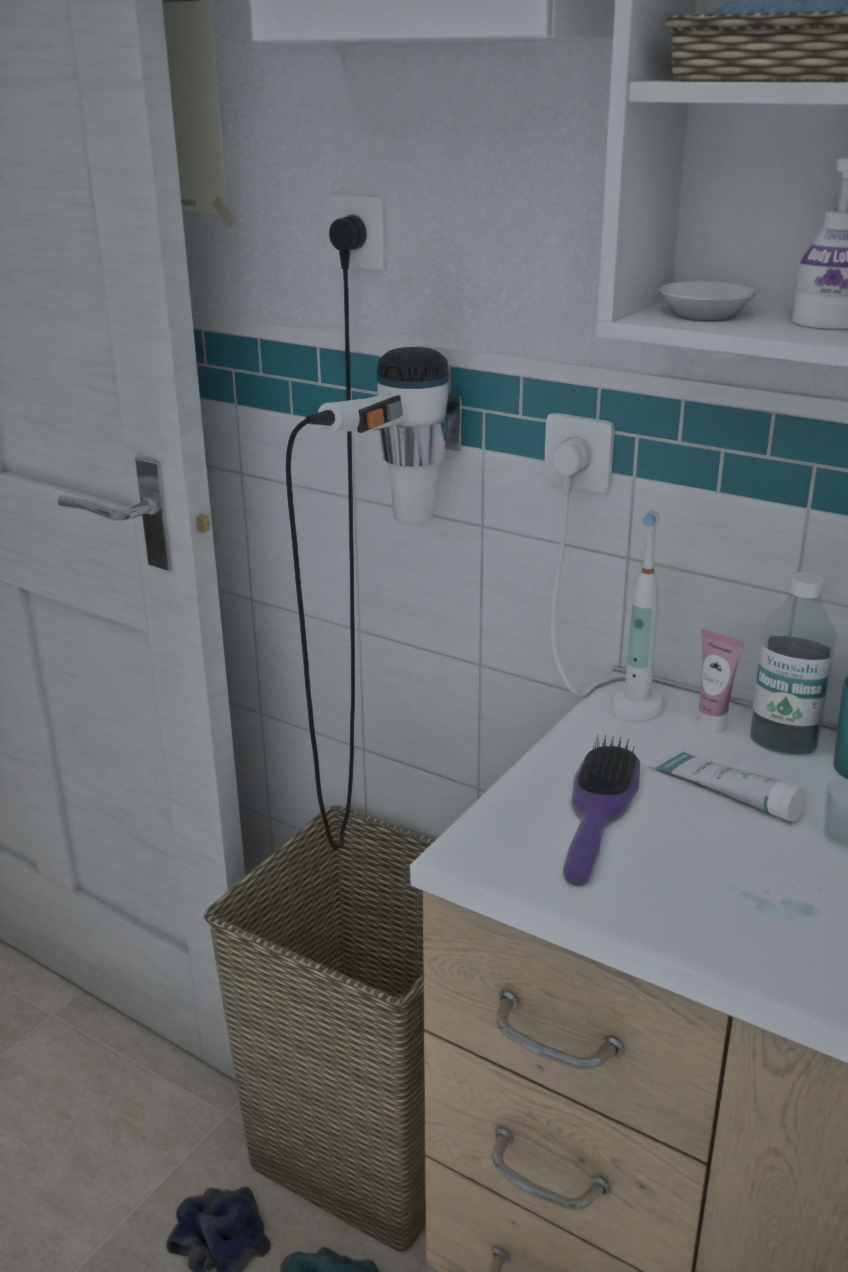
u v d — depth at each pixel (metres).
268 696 1.827
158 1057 1.999
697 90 1.003
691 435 1.281
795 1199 1.023
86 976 2.109
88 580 1.653
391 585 1.601
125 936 1.973
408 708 1.673
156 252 1.339
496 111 1.269
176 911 1.876
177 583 1.541
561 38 1.086
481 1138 1.232
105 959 2.044
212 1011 1.901
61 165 1.394
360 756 1.766
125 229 1.353
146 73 1.257
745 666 1.354
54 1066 1.982
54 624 1.768
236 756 1.928
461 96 1.285
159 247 1.333
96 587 1.648
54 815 1.958
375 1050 1.491
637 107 1.059
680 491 1.314
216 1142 1.841
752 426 1.240
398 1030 1.450
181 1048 2.016
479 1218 1.289
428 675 1.628
